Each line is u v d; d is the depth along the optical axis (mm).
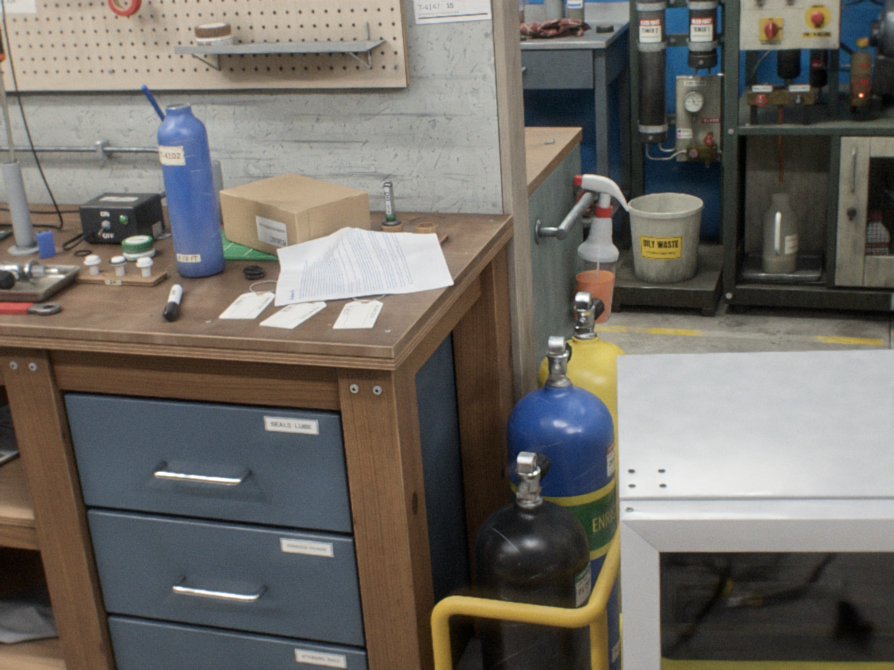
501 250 2369
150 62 2461
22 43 2531
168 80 2463
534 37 4367
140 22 2436
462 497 2534
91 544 2189
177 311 2001
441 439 2388
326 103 2409
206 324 1938
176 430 2032
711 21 4226
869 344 3916
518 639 2021
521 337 2477
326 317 1931
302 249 2155
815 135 4205
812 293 4105
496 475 2486
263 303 2005
